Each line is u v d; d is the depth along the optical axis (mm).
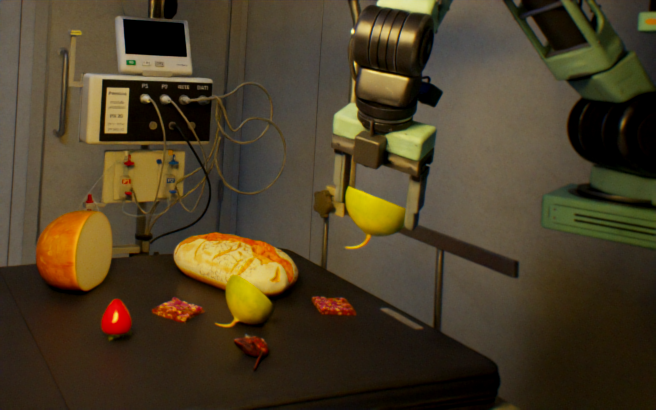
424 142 834
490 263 1115
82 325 1073
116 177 1824
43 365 939
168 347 1012
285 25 3223
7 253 3141
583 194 1123
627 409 1772
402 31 797
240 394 893
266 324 1117
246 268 1228
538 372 1985
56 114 3196
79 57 3226
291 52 3167
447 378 993
